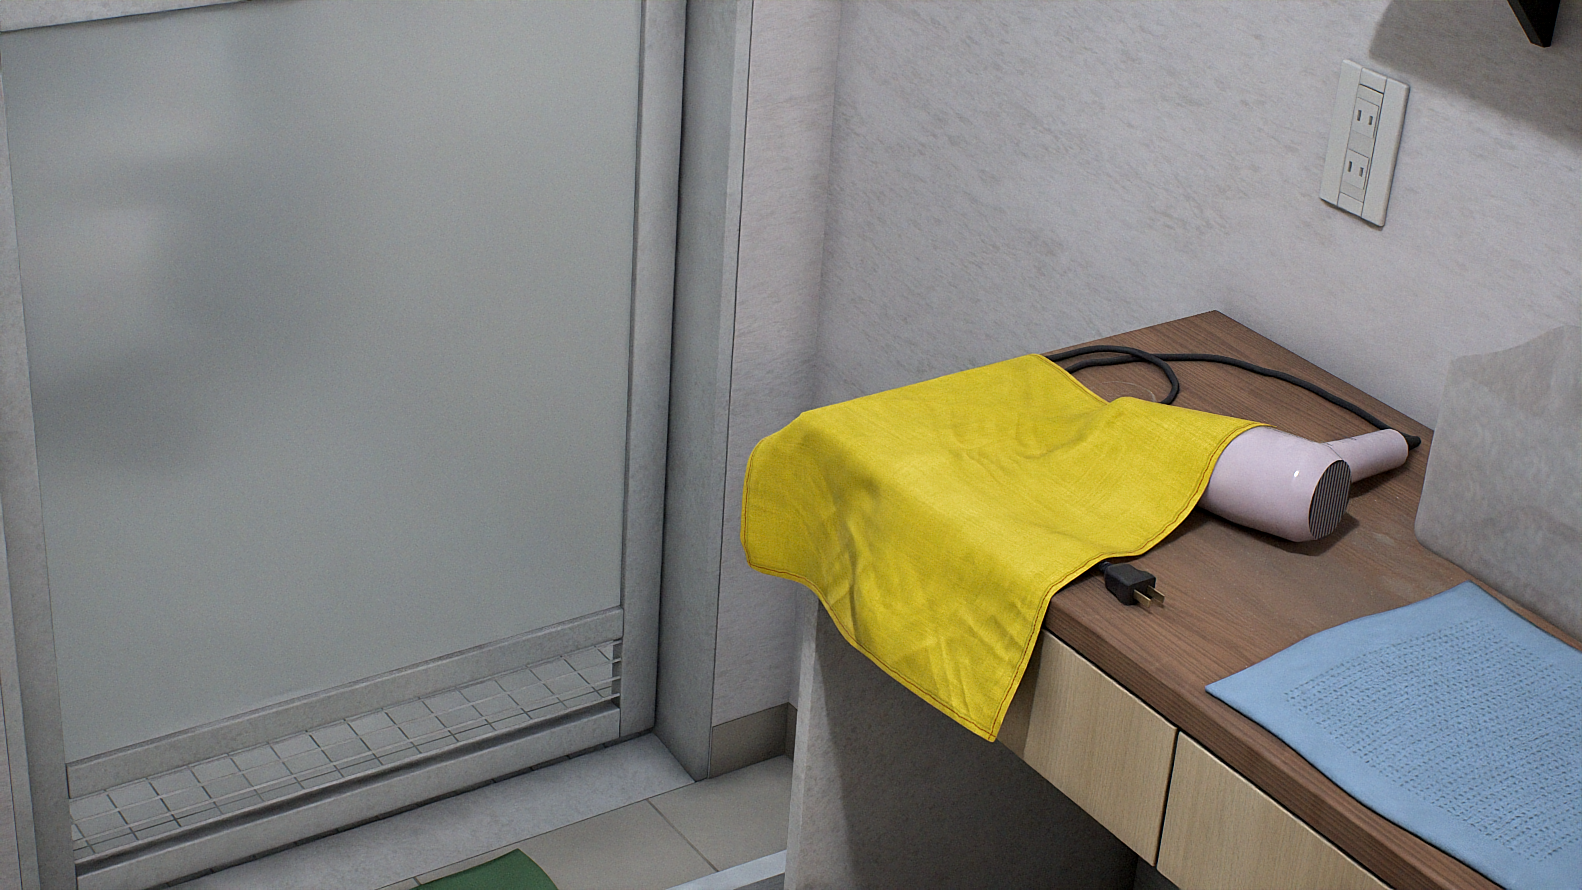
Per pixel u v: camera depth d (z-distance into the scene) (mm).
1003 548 1744
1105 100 2222
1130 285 2248
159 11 2220
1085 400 1966
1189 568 1741
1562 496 1874
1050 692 1720
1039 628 1701
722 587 2801
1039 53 2287
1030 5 2283
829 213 2643
